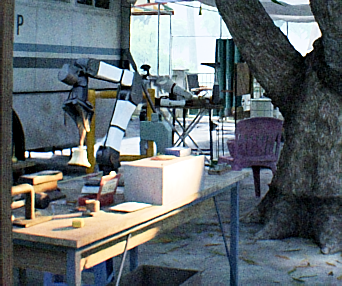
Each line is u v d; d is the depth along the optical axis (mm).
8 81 1759
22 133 7195
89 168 6806
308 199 5511
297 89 5756
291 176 5582
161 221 2722
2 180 1722
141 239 2562
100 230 2090
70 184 2893
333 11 5131
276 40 5866
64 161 9600
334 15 5151
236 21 5887
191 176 2736
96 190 2696
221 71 13966
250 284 4241
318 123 5538
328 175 5432
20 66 7207
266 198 6006
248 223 5983
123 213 2350
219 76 13944
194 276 3197
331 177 5421
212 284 4233
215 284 4234
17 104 7143
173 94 8381
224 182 3053
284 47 5843
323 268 4591
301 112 5644
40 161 9514
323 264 4690
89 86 8468
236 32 5918
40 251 2147
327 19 5222
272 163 6807
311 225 5376
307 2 11444
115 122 2826
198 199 2881
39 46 7528
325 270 4543
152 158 2689
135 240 2518
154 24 34436
